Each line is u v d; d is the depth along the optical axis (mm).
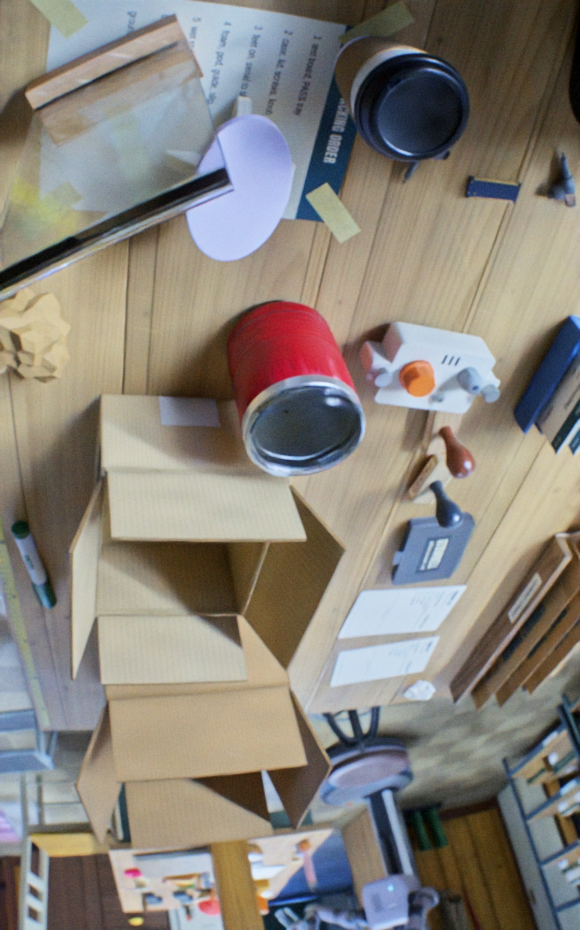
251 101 436
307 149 469
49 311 506
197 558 739
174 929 4057
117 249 498
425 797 5019
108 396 588
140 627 667
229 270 530
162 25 367
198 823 890
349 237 527
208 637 678
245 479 555
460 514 691
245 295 549
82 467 645
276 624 651
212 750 688
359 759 2587
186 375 594
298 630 624
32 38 373
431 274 565
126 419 574
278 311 542
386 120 356
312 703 1106
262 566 640
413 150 373
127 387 590
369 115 351
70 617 532
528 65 442
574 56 425
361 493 747
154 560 723
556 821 4629
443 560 843
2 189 443
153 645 658
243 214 436
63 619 814
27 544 683
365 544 814
